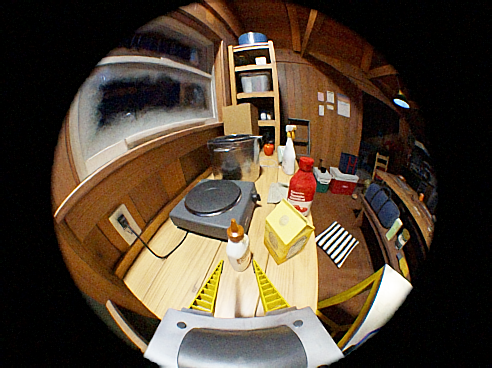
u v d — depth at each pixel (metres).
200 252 0.303
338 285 0.669
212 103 0.763
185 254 0.294
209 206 0.341
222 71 0.626
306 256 0.267
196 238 0.345
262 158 0.910
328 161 2.024
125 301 0.137
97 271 0.090
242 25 0.576
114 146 0.216
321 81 1.230
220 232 0.305
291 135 0.565
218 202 0.354
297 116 1.774
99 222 0.150
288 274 0.235
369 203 0.889
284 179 0.619
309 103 1.566
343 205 1.599
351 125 1.467
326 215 1.488
